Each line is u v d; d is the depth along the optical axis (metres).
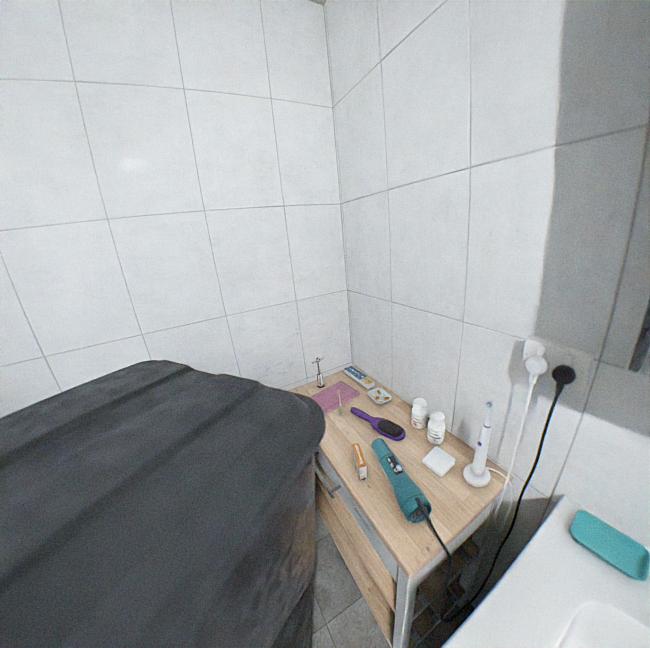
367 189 0.893
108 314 0.760
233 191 0.861
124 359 0.811
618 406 0.395
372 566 0.693
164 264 0.810
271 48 0.797
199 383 0.538
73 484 0.259
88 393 0.470
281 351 1.101
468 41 0.469
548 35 0.358
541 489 0.547
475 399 0.680
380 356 1.065
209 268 0.884
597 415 0.426
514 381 0.569
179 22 0.658
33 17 0.507
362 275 1.051
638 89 0.291
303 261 1.054
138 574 0.192
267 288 1.006
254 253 0.949
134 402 0.463
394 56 0.640
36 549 0.191
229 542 0.248
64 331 0.708
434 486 0.613
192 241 0.836
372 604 0.792
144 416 0.391
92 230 0.691
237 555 0.244
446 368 0.755
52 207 0.630
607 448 0.418
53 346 0.701
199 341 0.923
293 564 0.425
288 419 0.422
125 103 0.653
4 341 0.636
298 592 0.460
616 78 0.307
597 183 0.362
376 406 0.953
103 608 0.166
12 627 0.148
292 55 0.835
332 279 1.142
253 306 0.995
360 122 0.836
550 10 0.344
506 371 0.582
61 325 0.701
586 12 0.309
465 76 0.497
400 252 0.823
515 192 0.478
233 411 0.428
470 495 0.576
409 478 0.590
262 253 0.964
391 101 0.694
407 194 0.736
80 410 0.410
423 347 0.825
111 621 0.164
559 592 0.345
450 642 0.314
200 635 0.222
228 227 0.882
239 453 0.330
